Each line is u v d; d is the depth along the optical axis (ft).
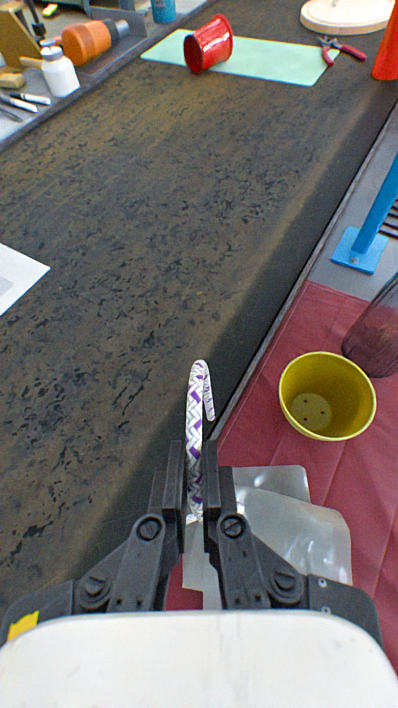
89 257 1.815
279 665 0.226
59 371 1.457
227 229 1.851
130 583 0.302
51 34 10.692
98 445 1.275
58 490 1.201
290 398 1.269
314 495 1.127
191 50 2.835
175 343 1.488
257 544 0.353
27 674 0.227
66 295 1.684
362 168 1.980
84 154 2.359
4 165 2.358
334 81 2.642
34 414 1.360
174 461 0.440
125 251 1.819
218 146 2.288
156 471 0.458
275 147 2.231
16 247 1.900
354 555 1.033
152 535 0.352
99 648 0.239
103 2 11.999
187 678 0.219
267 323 1.507
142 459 1.235
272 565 0.331
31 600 0.313
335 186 1.974
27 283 1.746
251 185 2.039
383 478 1.139
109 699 0.211
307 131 2.302
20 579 1.070
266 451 1.212
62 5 12.152
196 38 2.634
